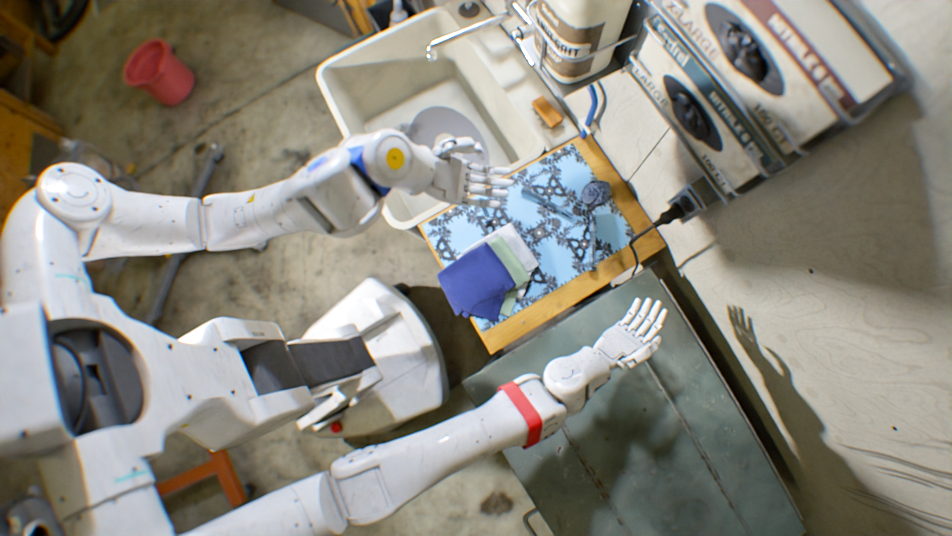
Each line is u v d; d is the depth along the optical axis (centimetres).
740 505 78.3
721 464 80.6
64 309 28.8
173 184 189.7
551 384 64.7
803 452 77.6
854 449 59.7
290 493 42.0
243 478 157.2
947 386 37.0
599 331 87.3
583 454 81.2
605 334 75.3
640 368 85.5
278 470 158.9
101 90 205.4
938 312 35.5
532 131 103.3
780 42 32.8
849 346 52.2
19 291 26.1
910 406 44.0
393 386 133.6
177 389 40.6
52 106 203.7
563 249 91.9
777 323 67.5
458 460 55.1
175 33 214.6
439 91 141.3
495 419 60.0
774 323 68.3
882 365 46.9
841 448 63.5
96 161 174.1
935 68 25.6
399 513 156.4
